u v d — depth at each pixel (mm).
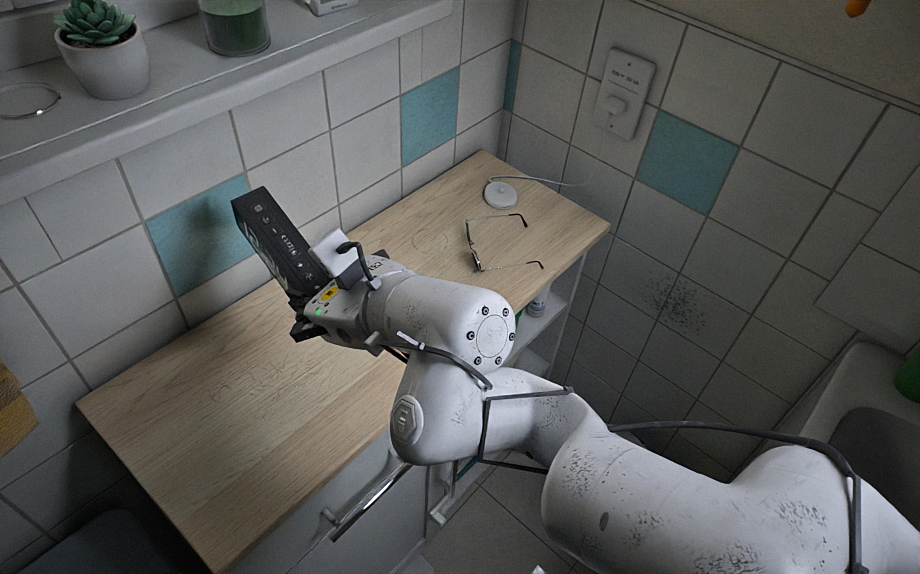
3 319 720
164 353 910
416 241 1105
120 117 690
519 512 1641
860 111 860
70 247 733
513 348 1257
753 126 971
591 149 1205
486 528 1606
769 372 1207
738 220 1075
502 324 512
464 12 1049
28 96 703
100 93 698
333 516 870
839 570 324
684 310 1266
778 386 1210
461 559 1551
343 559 1080
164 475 788
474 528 1604
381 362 925
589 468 394
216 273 933
